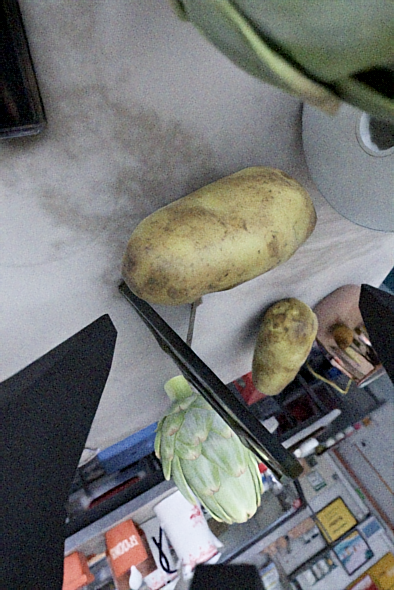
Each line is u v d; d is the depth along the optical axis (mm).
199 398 303
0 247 143
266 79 59
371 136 146
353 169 153
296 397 3679
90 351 109
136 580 871
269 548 3248
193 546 887
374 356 334
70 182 137
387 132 149
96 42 107
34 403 86
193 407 295
